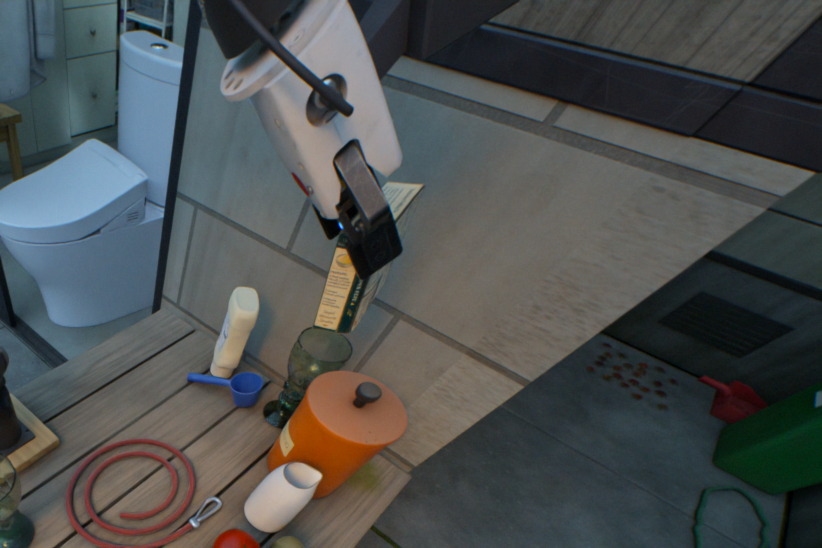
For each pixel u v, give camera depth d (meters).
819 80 0.264
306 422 0.476
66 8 2.036
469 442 1.470
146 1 2.216
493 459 1.434
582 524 1.309
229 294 0.722
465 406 0.538
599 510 1.341
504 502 1.338
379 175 0.464
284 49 0.176
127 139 1.360
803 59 0.264
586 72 0.324
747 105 0.286
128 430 0.616
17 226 1.236
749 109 0.286
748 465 1.407
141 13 2.195
